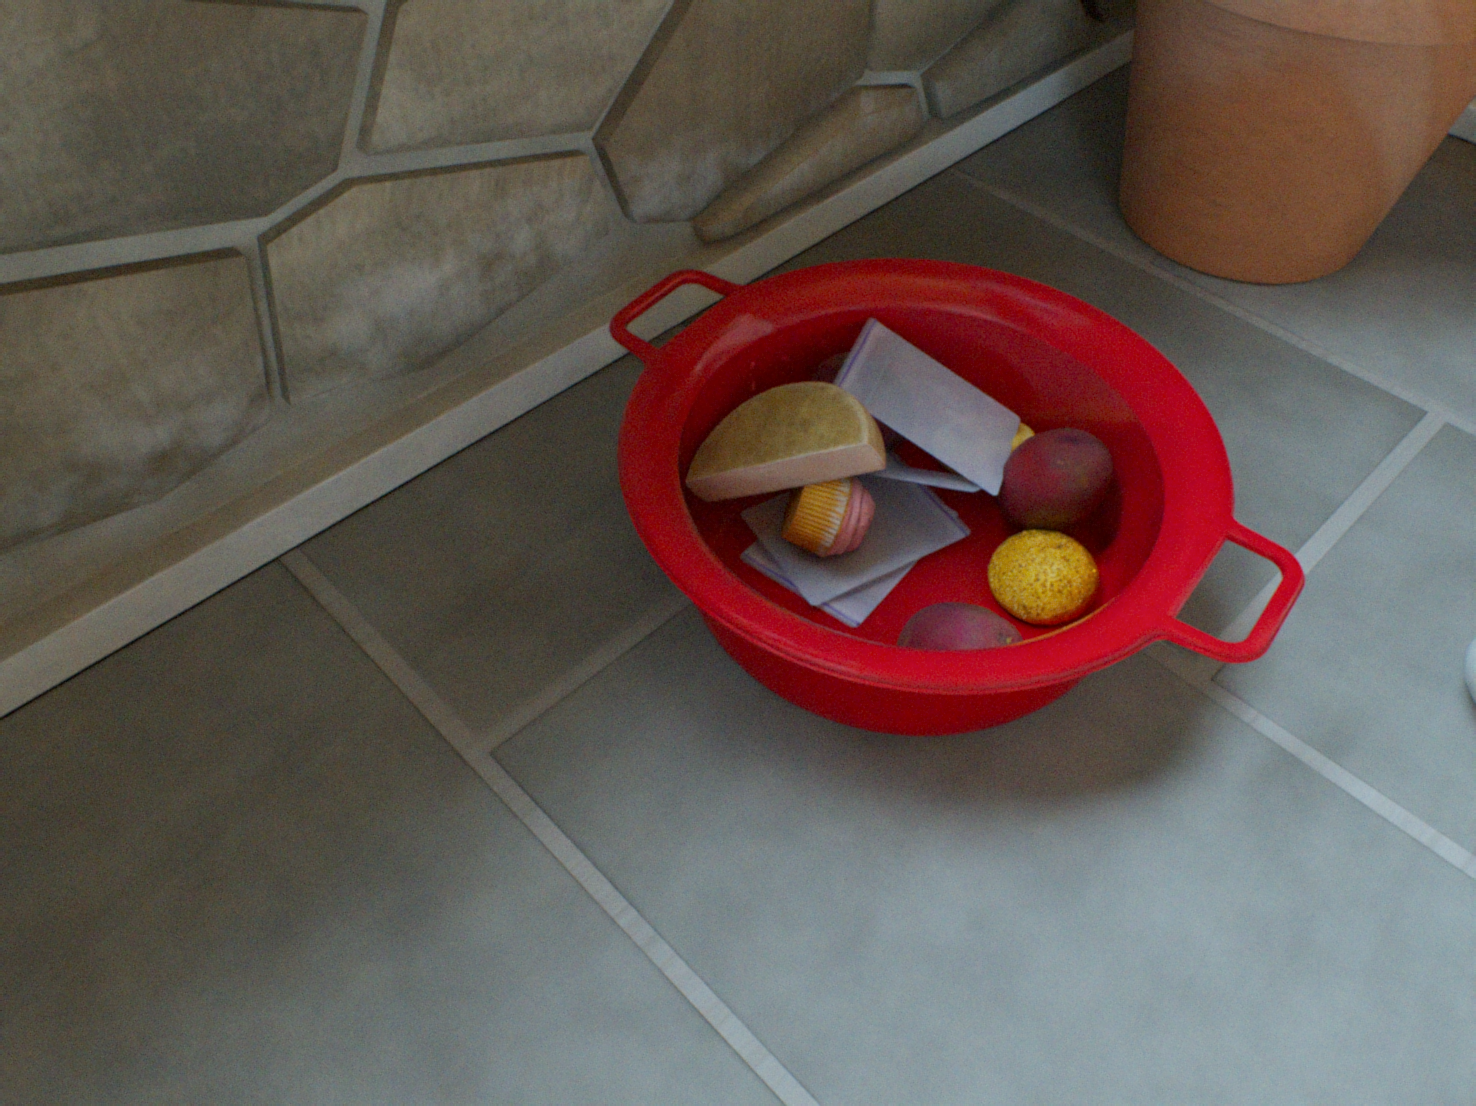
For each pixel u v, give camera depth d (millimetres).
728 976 601
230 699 714
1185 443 699
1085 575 741
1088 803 669
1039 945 613
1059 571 735
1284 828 660
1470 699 719
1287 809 668
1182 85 908
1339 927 621
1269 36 826
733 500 824
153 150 586
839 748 693
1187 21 871
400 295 750
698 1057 573
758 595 623
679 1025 584
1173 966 606
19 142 540
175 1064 570
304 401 755
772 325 791
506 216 777
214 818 659
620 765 684
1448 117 881
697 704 713
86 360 622
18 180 549
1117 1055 576
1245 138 896
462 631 751
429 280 761
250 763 683
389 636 748
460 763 684
